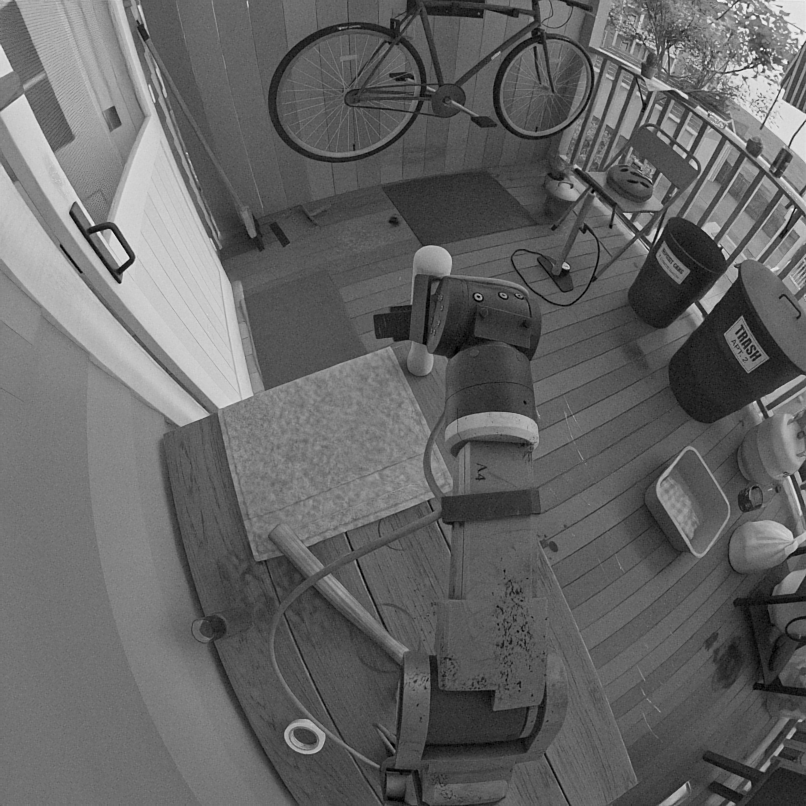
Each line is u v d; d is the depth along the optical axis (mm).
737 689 821
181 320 806
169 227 851
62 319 341
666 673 937
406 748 138
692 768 665
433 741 140
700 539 1106
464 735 138
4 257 220
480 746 149
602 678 965
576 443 1358
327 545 495
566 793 305
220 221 1780
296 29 1008
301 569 454
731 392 1130
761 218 996
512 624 158
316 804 307
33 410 266
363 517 509
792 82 430
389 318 383
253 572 473
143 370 570
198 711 305
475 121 1366
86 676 183
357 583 474
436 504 524
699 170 1094
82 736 129
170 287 772
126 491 409
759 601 872
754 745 617
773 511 1193
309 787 323
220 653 415
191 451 546
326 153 1405
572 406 1425
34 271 282
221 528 497
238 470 532
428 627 449
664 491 1243
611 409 1423
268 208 1856
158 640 325
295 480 529
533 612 161
